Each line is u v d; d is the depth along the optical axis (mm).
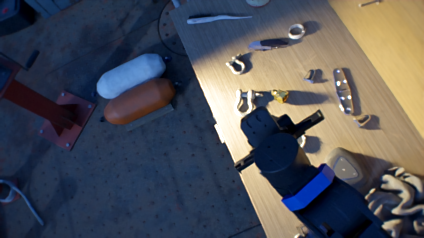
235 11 1074
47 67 2266
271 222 840
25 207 1950
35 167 2024
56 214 1887
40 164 2023
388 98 872
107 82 1888
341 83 909
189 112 1903
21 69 2320
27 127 2139
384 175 796
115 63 2140
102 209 1832
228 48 1036
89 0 2381
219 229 1651
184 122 1889
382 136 845
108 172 1897
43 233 1868
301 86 939
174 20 1120
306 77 944
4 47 2440
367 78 903
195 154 1809
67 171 1962
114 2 2316
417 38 661
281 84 955
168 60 1958
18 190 1951
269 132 455
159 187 1796
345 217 372
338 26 973
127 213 1790
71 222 1849
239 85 985
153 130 1918
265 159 408
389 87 875
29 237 1880
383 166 821
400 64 771
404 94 815
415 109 794
